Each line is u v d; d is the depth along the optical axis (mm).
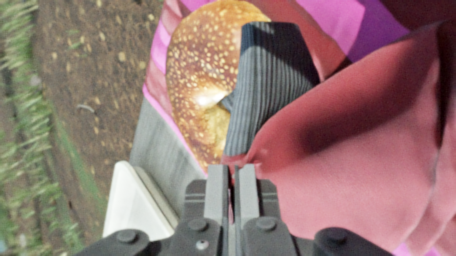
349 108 178
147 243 135
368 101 176
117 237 135
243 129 188
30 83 3266
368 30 200
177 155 373
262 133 185
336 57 219
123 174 429
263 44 186
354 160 183
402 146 177
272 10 240
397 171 181
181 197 394
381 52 178
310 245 143
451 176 178
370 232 202
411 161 178
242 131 189
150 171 423
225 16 233
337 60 219
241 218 149
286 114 186
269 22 189
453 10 166
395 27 189
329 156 183
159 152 396
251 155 183
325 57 224
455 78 169
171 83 276
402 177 182
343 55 215
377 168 183
